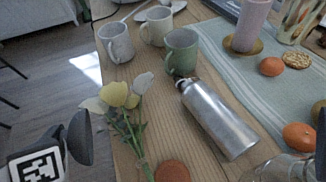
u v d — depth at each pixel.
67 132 0.099
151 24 0.438
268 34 0.478
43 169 0.073
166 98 0.382
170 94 0.388
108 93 0.236
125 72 0.452
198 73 0.418
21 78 1.637
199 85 0.313
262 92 0.361
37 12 1.853
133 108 0.341
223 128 0.260
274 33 0.477
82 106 0.269
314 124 0.295
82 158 0.094
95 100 0.267
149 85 0.317
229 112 0.273
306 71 0.382
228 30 0.513
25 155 0.070
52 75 1.610
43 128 1.244
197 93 0.304
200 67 0.430
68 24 2.221
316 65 0.388
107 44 0.416
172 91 0.393
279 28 0.437
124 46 0.431
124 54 0.448
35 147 0.073
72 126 0.096
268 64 0.365
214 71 0.416
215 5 0.575
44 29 2.213
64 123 1.250
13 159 0.067
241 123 0.260
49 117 1.301
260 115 0.328
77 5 2.309
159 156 0.304
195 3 0.646
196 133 0.322
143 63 0.466
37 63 1.760
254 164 0.277
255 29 0.381
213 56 0.448
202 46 0.479
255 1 0.337
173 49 0.350
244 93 0.364
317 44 0.432
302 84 0.362
